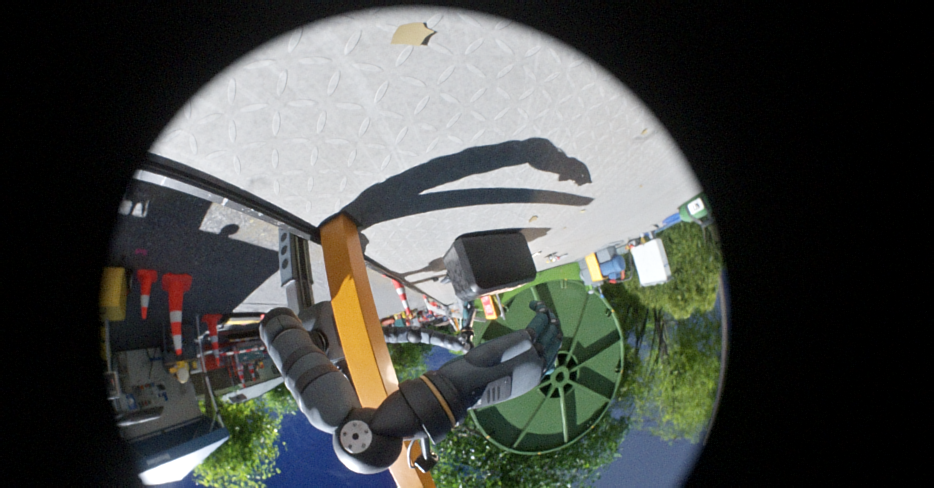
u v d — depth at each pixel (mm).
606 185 218
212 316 1974
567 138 123
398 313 11466
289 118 72
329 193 201
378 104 92
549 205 349
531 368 140
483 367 144
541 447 1732
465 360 152
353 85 63
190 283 1009
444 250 562
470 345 753
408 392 139
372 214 286
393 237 394
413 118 118
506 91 74
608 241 848
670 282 1551
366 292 278
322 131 104
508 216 399
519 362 140
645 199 211
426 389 141
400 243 435
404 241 430
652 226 474
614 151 102
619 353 1464
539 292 1783
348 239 261
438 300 1974
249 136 64
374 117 107
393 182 221
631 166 112
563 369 1660
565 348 1711
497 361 142
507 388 144
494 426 1941
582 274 1523
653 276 693
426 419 124
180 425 1517
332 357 580
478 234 489
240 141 63
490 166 212
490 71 52
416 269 687
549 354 155
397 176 210
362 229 323
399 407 132
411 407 129
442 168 210
